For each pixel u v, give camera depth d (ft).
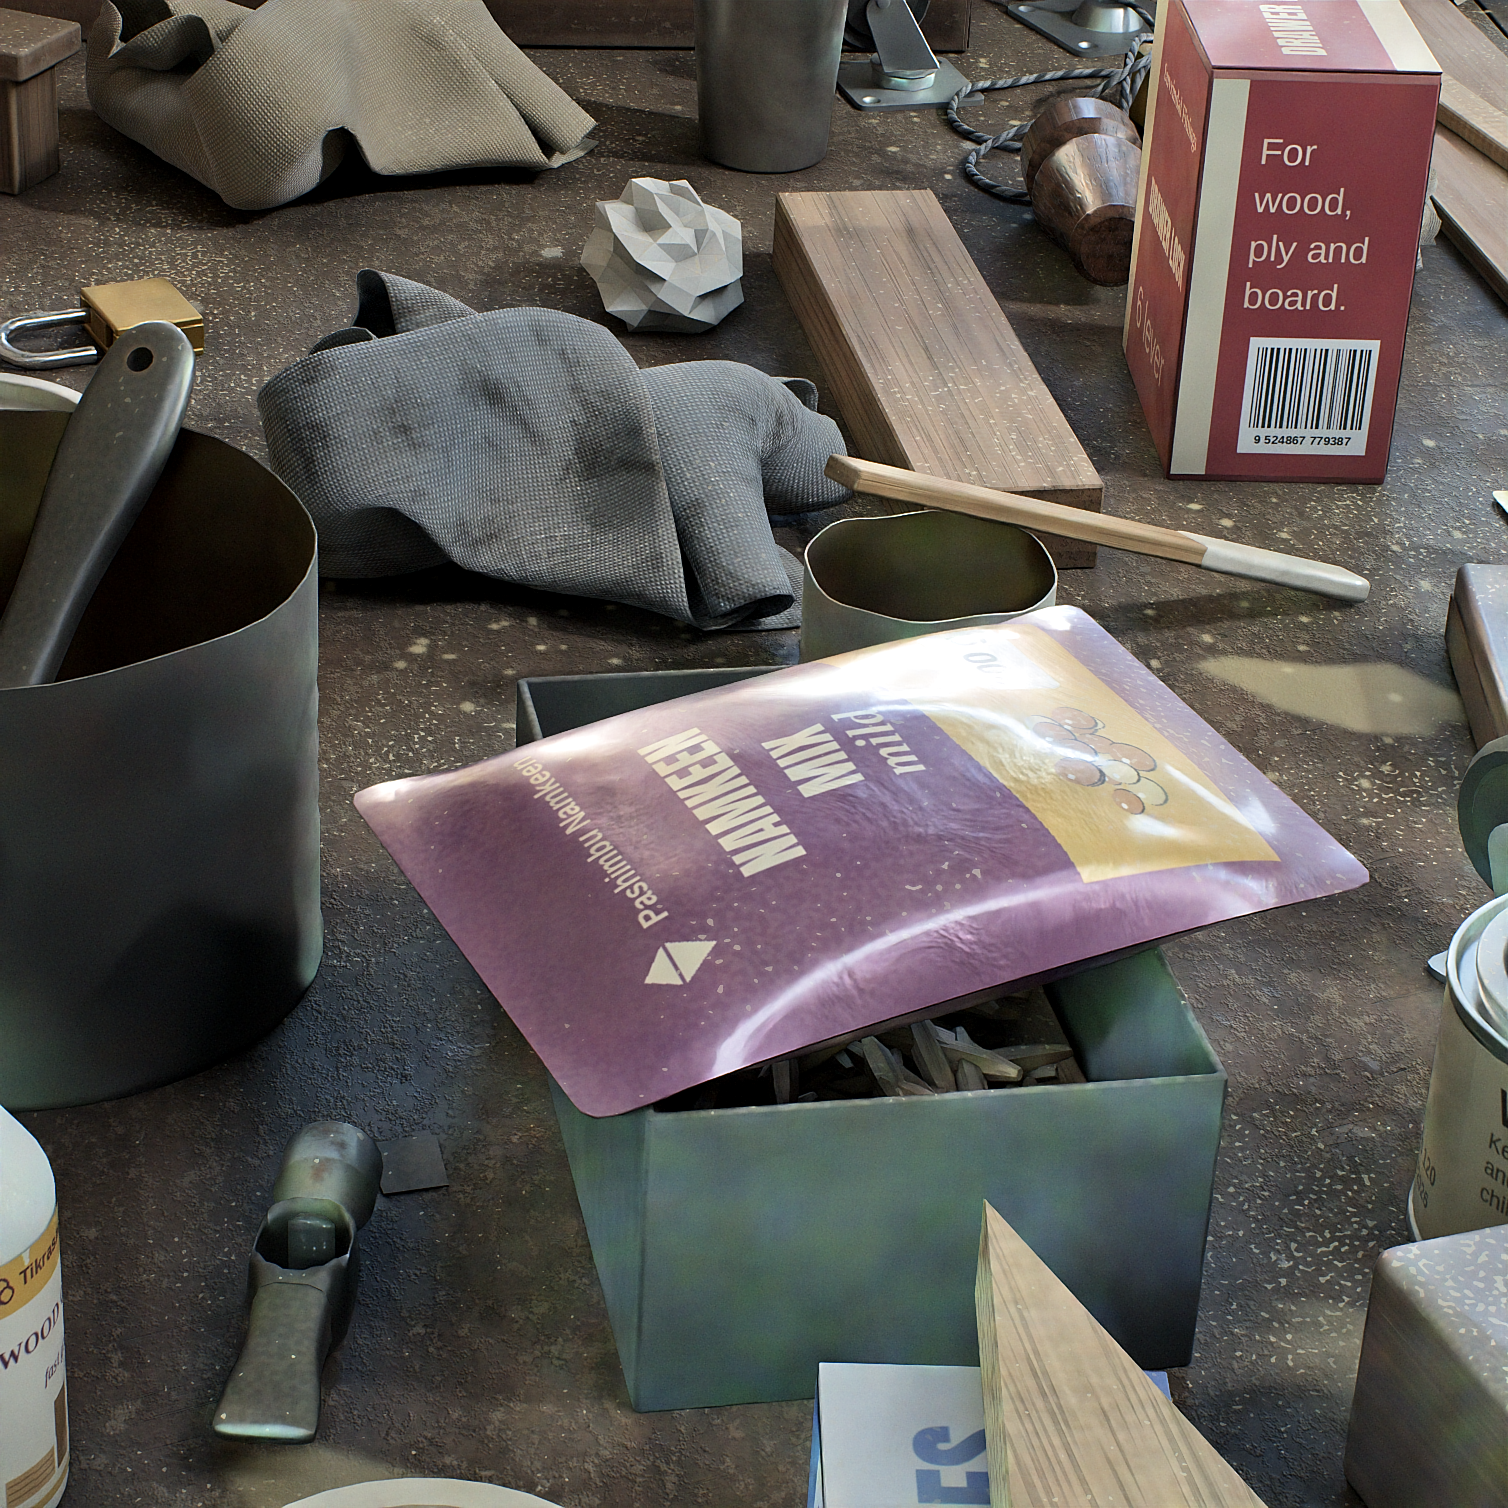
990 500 3.670
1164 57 4.330
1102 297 4.741
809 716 2.946
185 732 3.021
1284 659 3.920
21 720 2.947
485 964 2.816
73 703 2.953
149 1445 2.765
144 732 2.995
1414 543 4.173
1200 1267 2.856
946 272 4.526
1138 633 3.955
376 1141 3.106
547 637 3.883
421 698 3.759
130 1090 3.141
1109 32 5.603
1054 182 4.765
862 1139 2.738
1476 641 3.801
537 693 3.254
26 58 4.746
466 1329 2.899
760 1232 2.761
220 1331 2.882
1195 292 4.173
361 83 4.885
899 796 2.870
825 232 4.618
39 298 4.576
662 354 4.522
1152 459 4.331
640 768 2.920
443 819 2.950
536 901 2.845
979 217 4.957
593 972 2.771
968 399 4.208
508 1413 2.815
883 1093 2.971
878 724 2.937
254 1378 2.733
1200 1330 2.942
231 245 4.750
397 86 4.940
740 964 2.752
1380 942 3.449
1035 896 2.821
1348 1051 3.291
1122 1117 2.773
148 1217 3.002
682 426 3.909
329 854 3.493
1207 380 4.225
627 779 2.912
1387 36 4.158
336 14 4.822
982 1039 3.103
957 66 5.466
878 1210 2.772
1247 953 3.422
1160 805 2.911
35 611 3.245
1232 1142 3.164
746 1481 2.762
